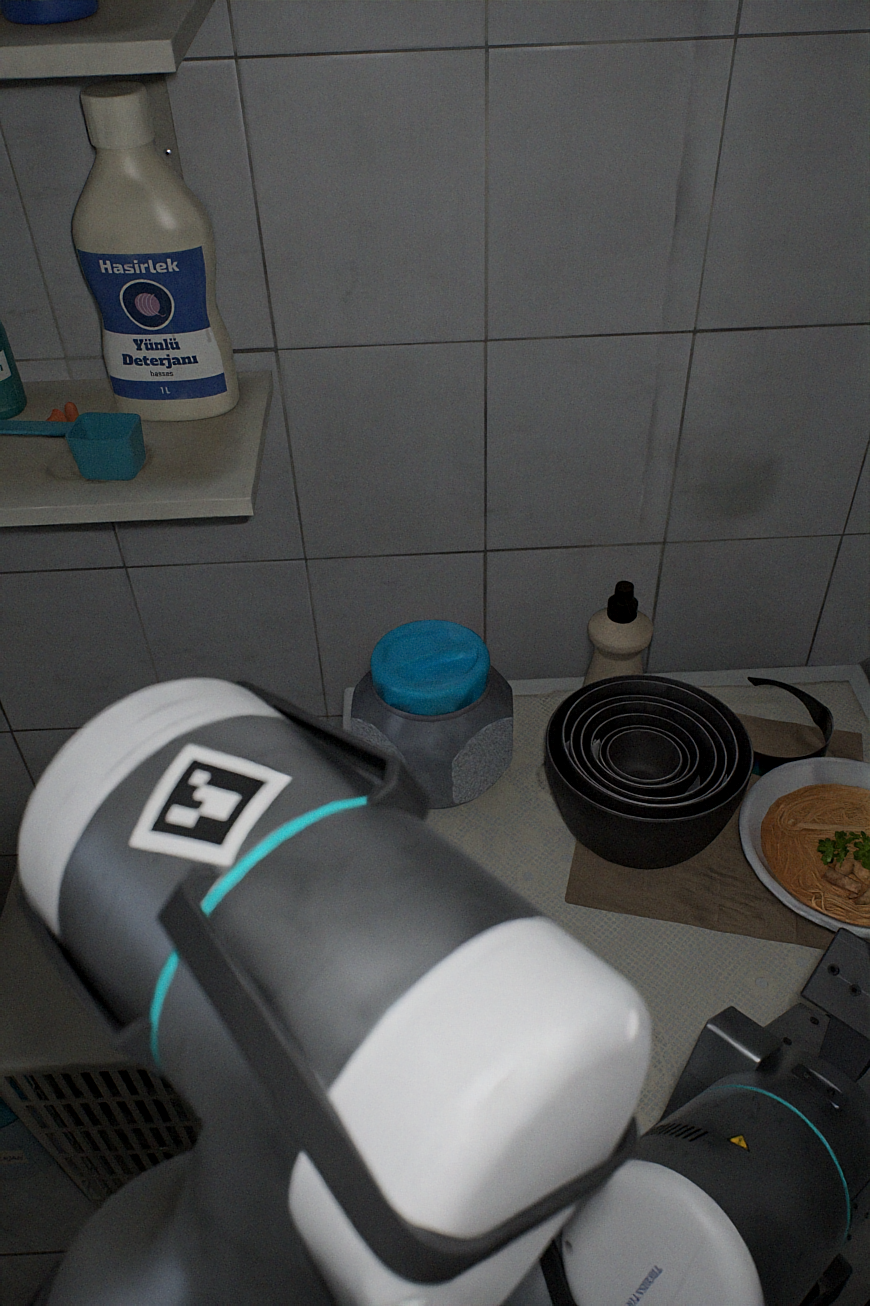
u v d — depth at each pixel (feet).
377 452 3.584
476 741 3.319
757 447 3.629
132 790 0.974
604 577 3.984
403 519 3.771
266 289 3.196
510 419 3.519
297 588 3.961
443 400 3.464
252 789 0.952
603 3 2.723
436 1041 0.758
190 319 2.941
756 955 3.134
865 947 1.949
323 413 3.478
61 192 2.983
